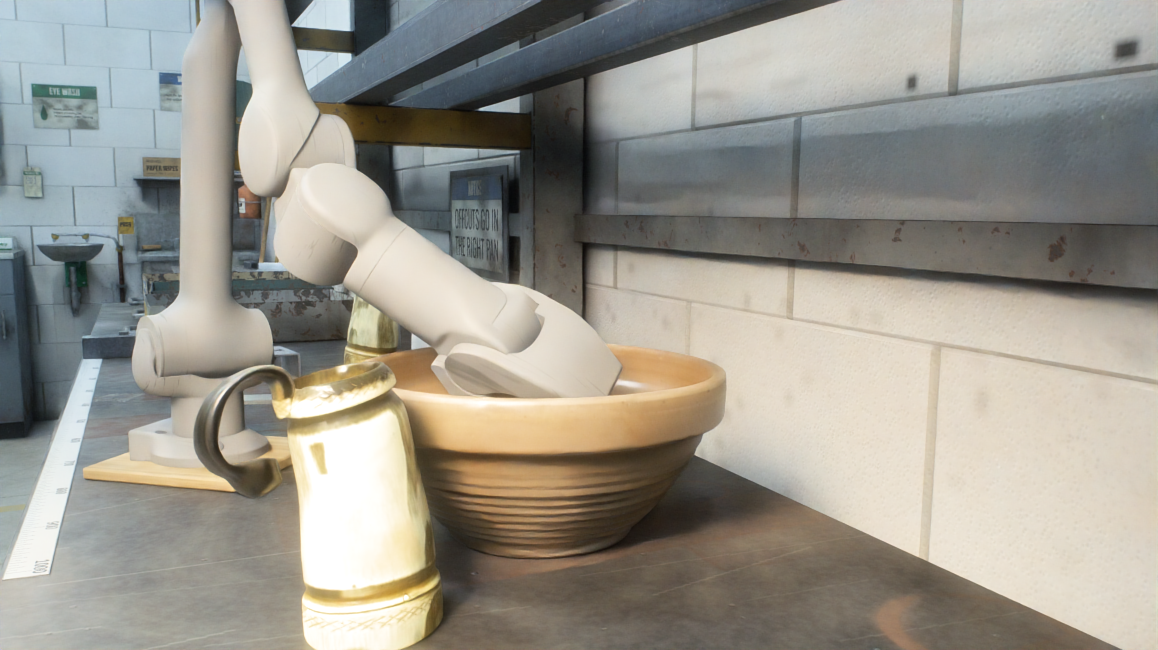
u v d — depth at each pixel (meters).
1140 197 0.632
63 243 4.902
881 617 0.593
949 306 0.790
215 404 0.503
